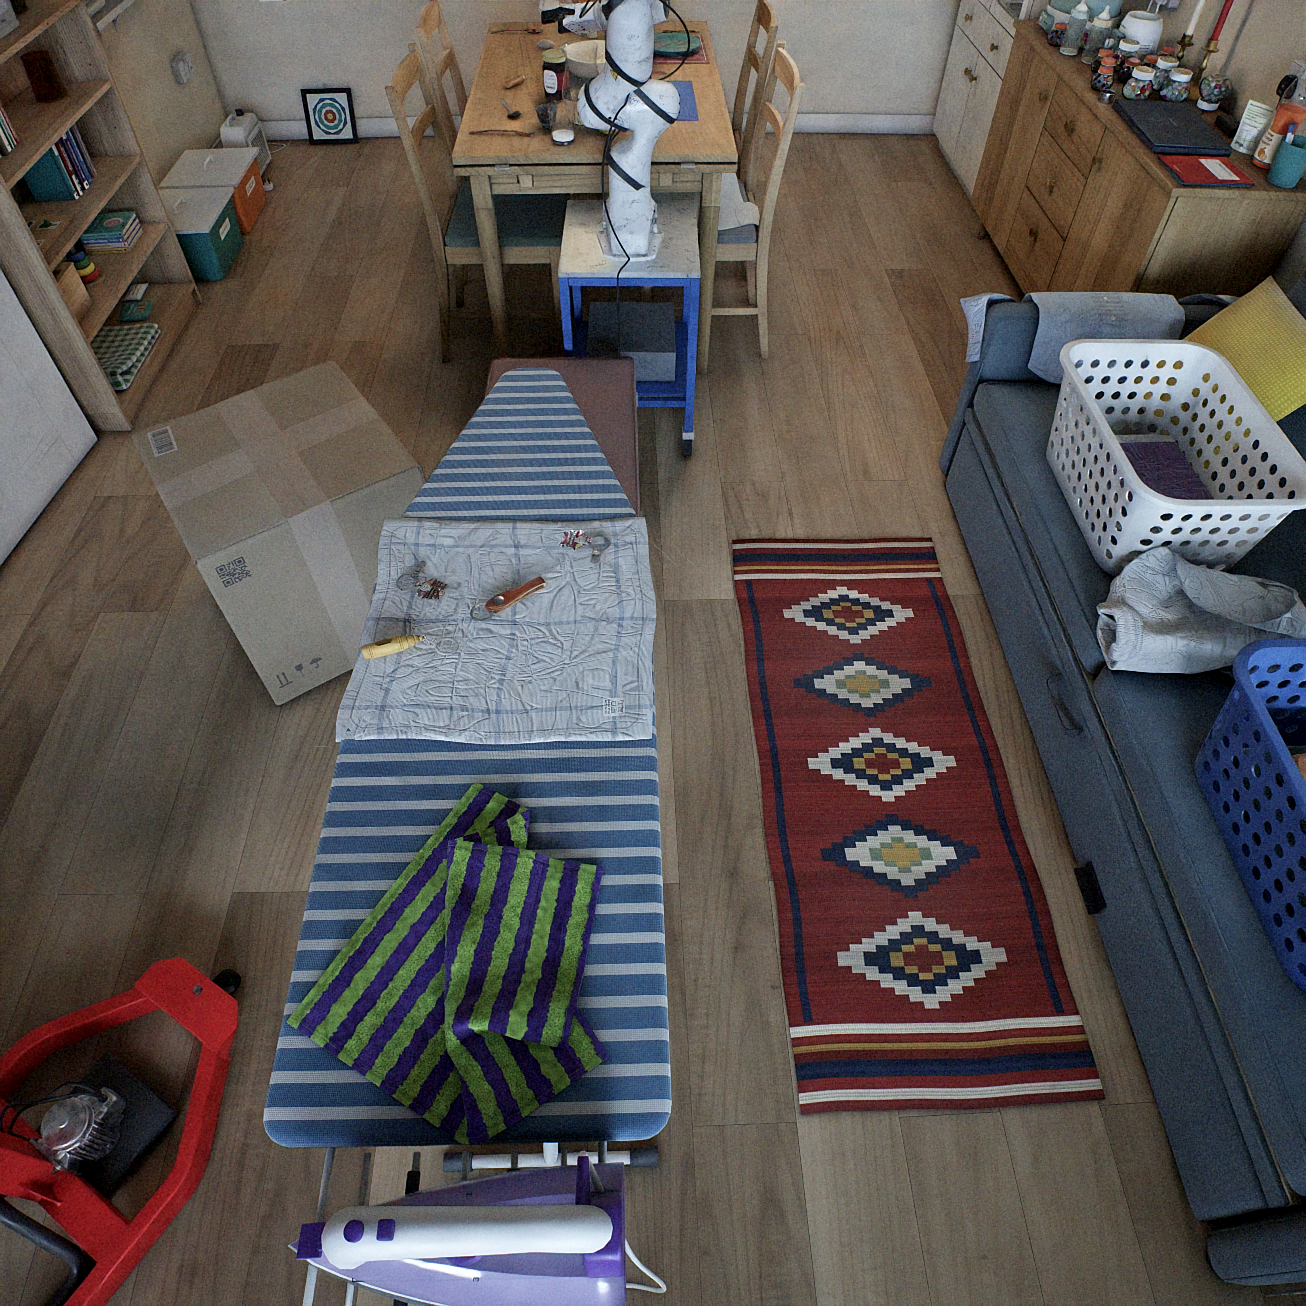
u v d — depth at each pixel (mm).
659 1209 1508
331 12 3865
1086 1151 1563
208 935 1803
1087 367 1988
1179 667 1652
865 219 3769
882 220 3765
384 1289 698
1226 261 2400
